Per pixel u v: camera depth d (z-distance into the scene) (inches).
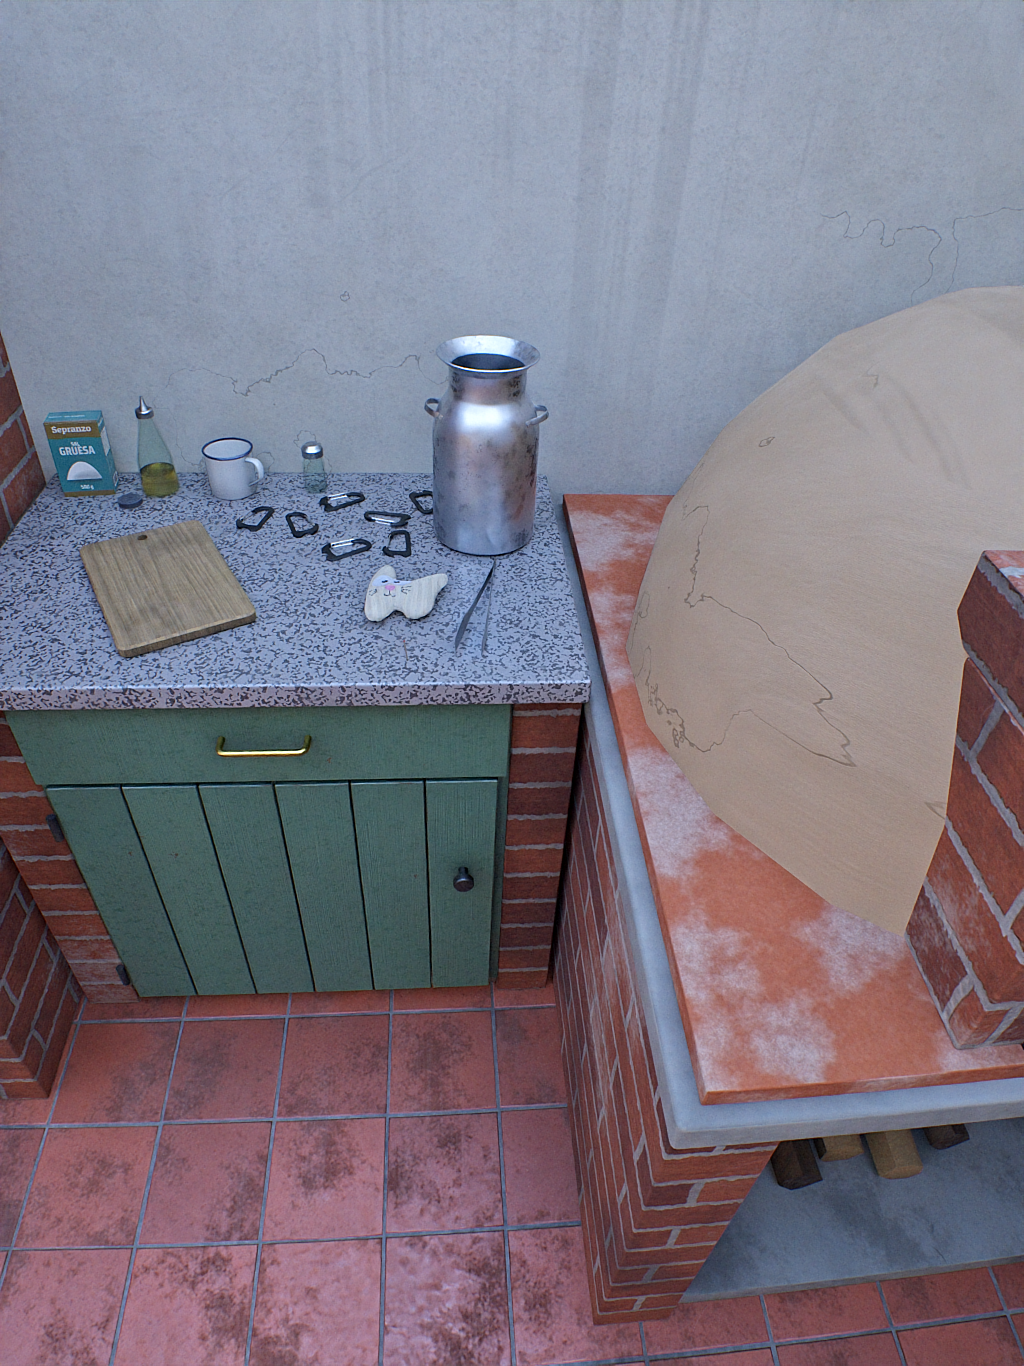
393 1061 62.89
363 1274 52.04
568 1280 52.43
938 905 32.72
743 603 37.96
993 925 29.29
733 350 58.83
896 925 35.28
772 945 34.79
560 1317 50.83
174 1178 55.61
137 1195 54.62
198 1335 48.88
